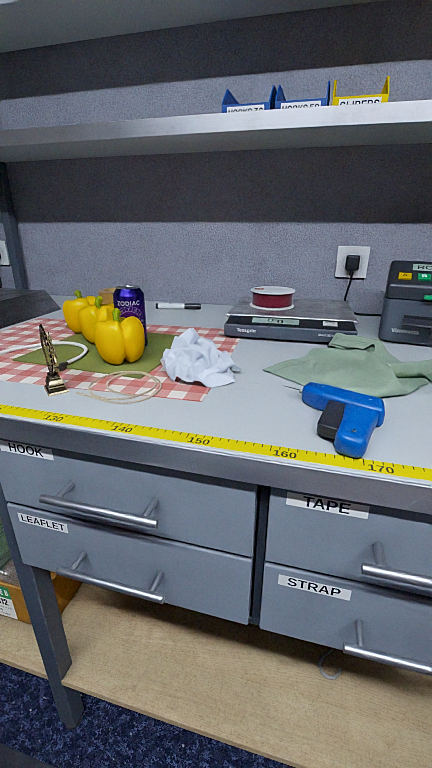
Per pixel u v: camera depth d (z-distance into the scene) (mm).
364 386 545
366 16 843
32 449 521
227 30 923
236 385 593
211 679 805
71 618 930
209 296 1195
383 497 384
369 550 432
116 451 459
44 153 1045
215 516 477
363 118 711
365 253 1021
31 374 629
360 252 1023
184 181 1085
